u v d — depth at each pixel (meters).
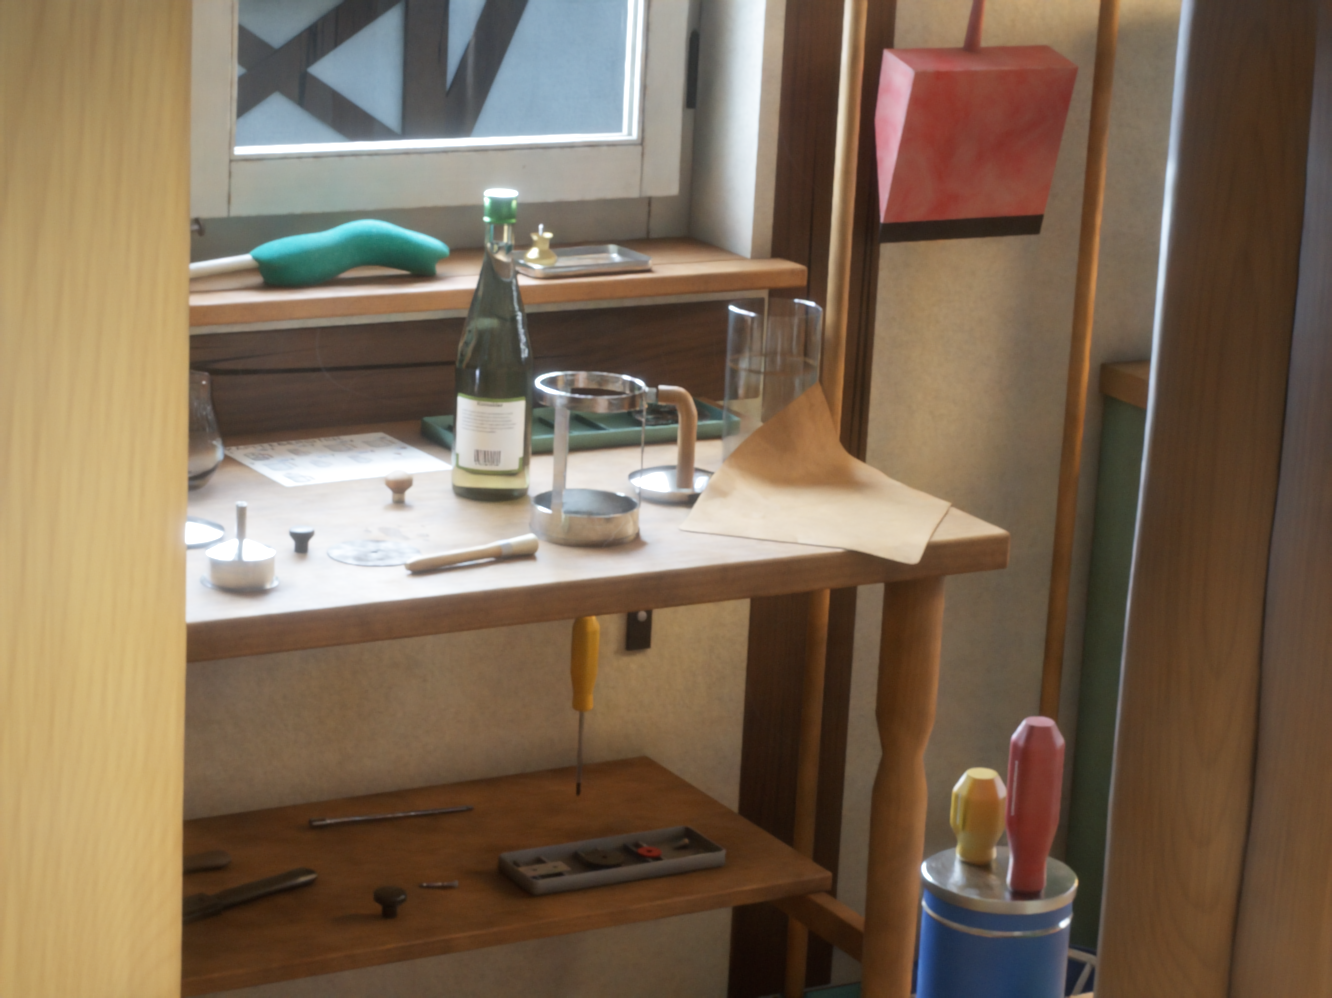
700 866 3.591
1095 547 4.182
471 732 3.816
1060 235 4.049
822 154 3.853
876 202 3.905
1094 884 4.244
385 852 3.600
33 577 1.087
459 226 3.803
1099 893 4.236
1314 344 1.434
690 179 3.935
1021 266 4.032
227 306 3.474
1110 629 4.170
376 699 3.744
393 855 3.592
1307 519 1.447
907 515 3.394
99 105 1.059
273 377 3.584
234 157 3.608
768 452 3.493
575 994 3.975
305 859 3.569
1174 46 4.062
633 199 3.905
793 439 3.506
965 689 4.149
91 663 1.105
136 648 1.112
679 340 3.821
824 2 3.804
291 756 3.710
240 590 3.031
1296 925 1.476
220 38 3.564
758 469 3.482
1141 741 1.561
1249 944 1.506
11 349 1.064
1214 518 1.502
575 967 3.965
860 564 3.275
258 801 3.703
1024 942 2.043
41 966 1.125
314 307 3.522
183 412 1.100
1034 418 4.097
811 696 3.895
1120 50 4.024
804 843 3.940
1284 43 1.436
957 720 4.154
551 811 3.744
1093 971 3.974
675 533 3.290
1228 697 1.504
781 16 3.783
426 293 3.583
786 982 3.991
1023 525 4.130
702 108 3.904
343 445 3.552
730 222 3.872
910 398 4.000
